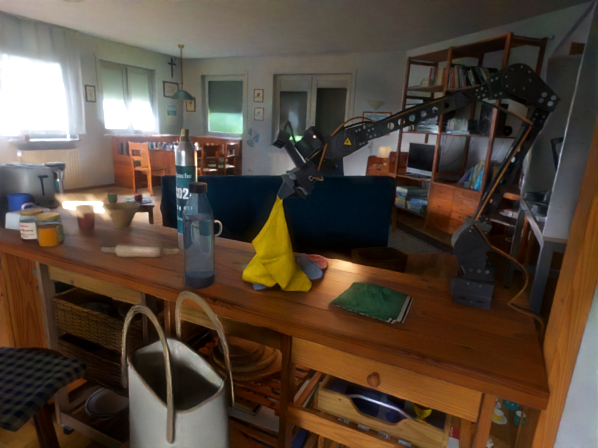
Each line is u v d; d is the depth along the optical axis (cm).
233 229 319.8
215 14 479.2
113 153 716.4
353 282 107.9
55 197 178.0
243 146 821.4
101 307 147.2
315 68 717.6
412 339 82.2
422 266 379.8
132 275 108.7
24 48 551.5
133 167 647.6
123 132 746.8
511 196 374.0
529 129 88.3
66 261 119.2
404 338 82.5
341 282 110.5
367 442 95.1
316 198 337.0
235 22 512.9
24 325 151.6
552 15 411.3
